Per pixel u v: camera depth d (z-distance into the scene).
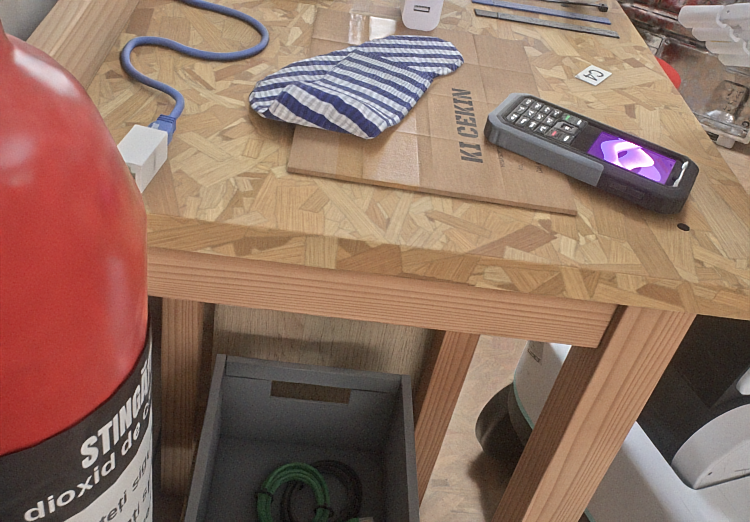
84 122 0.200
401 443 0.920
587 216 0.459
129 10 0.558
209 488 0.952
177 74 0.510
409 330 1.031
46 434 0.214
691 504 0.842
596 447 0.559
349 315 0.489
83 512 0.244
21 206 0.181
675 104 0.604
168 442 1.095
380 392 0.988
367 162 0.458
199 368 1.042
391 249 0.409
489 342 1.547
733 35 0.523
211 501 0.963
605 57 0.655
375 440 1.045
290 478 0.985
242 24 0.587
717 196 0.503
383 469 1.026
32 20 0.448
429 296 0.480
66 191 0.191
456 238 0.420
